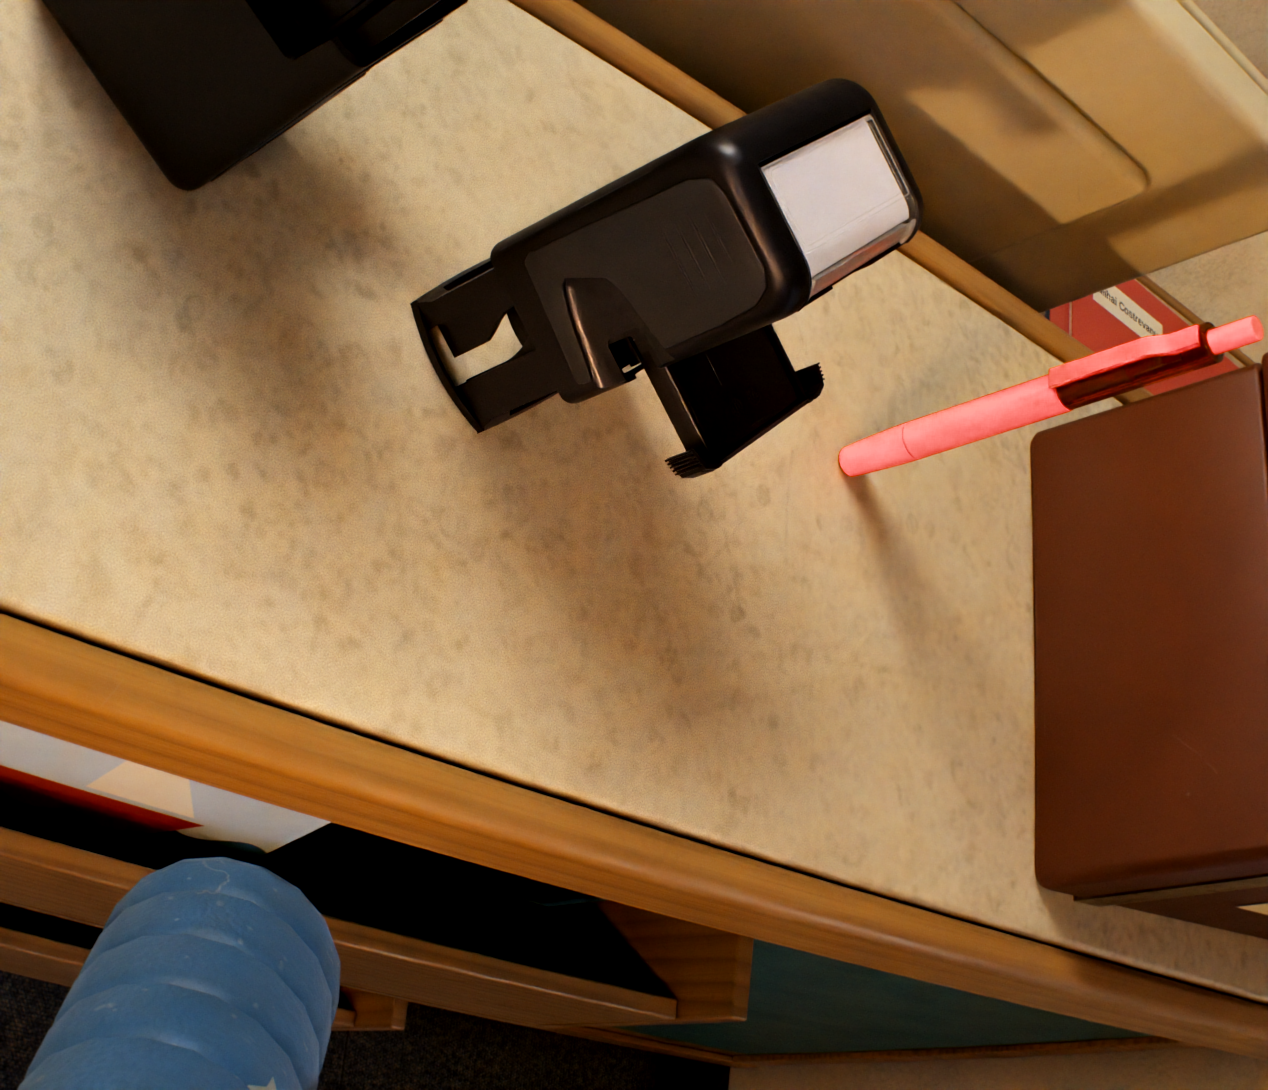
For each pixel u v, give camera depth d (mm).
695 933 923
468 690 430
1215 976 636
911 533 566
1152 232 730
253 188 420
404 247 449
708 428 420
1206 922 626
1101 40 629
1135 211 719
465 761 426
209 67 367
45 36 388
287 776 395
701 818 473
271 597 398
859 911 507
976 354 616
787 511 526
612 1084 1802
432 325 444
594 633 463
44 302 374
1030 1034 1398
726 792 482
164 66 374
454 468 443
